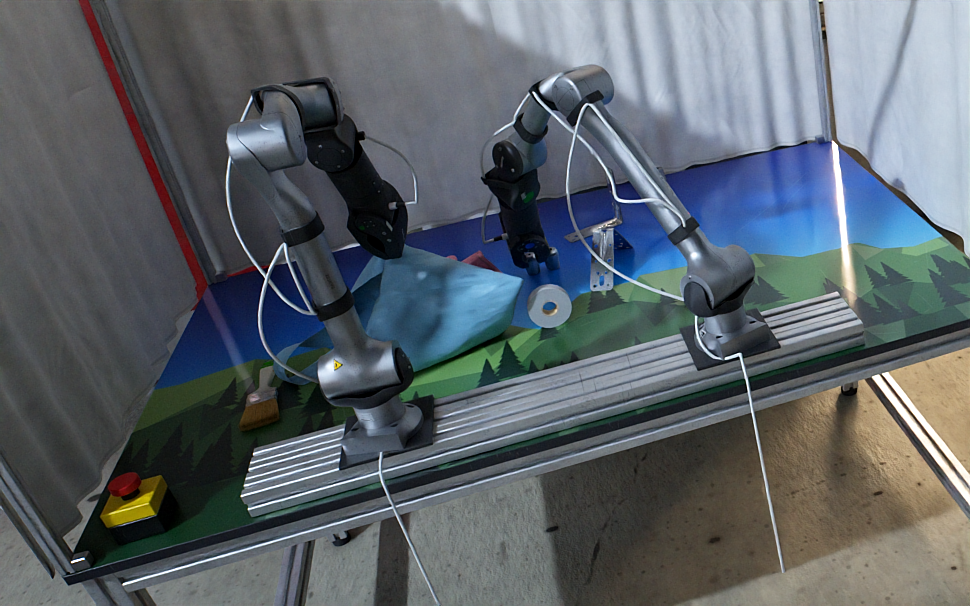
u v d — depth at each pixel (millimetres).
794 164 2242
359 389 1221
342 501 1231
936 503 2272
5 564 2148
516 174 1490
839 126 2331
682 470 2426
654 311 1652
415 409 1309
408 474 1271
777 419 2606
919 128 1863
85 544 1150
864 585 2047
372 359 1215
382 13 1828
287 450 1263
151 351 1558
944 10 1652
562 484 2392
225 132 1777
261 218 1874
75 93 1488
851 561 2114
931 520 2221
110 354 1411
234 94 1765
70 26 1487
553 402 1351
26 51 1348
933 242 1832
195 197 1806
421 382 1482
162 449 1341
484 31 1934
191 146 1771
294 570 1820
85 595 2051
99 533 1170
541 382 1394
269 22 1740
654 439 1423
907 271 1733
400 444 1243
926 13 1694
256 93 1065
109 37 1600
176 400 1463
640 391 1380
